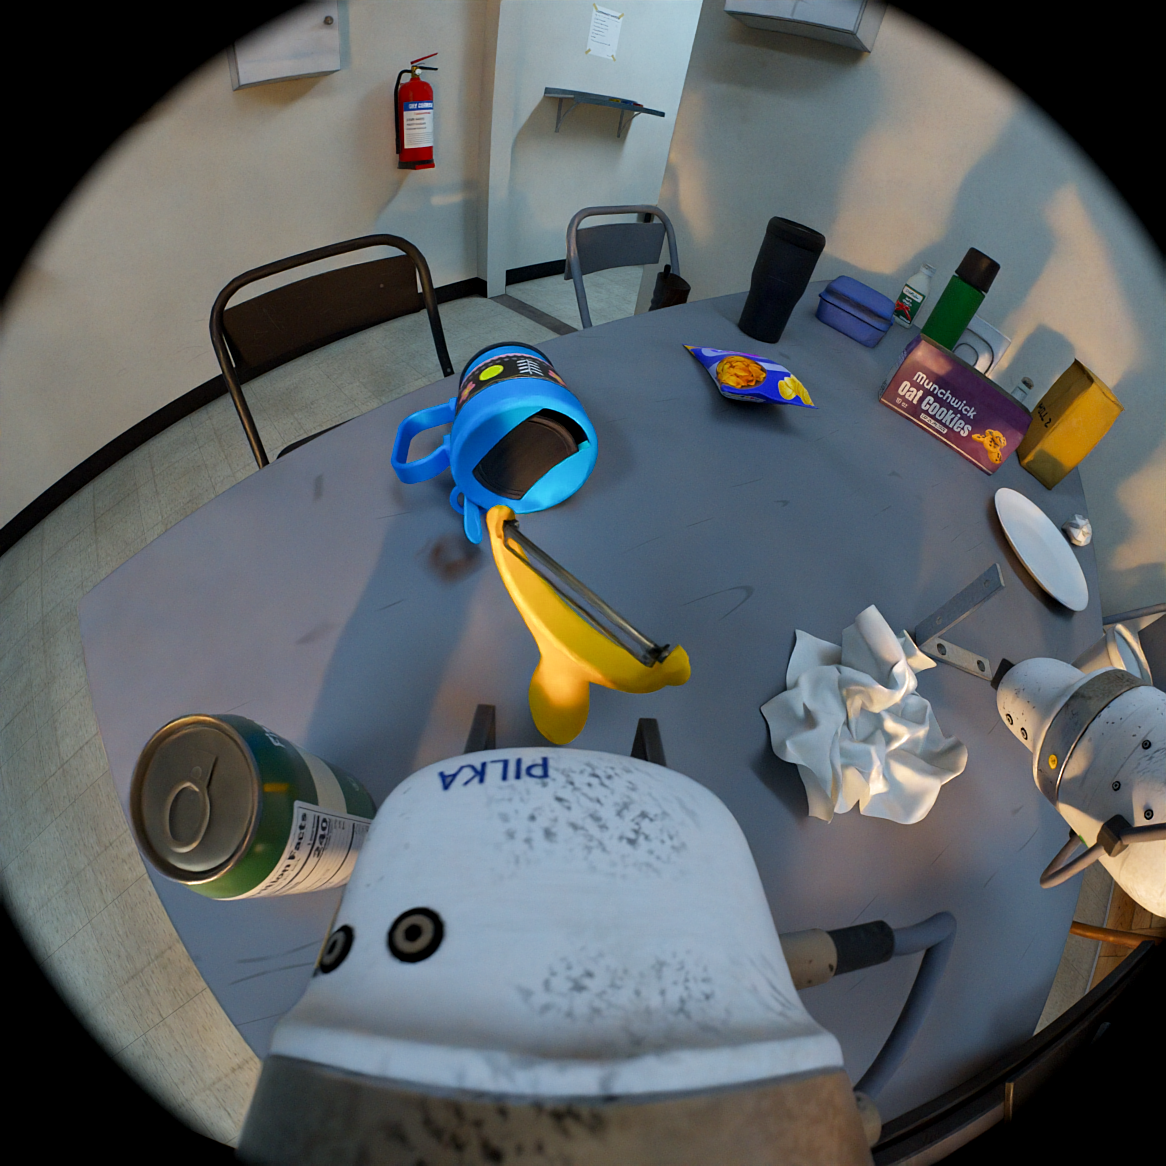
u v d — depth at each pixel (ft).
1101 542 2.539
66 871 1.746
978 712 0.959
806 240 1.385
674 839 0.197
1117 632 0.847
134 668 0.711
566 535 1.061
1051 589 1.267
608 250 2.968
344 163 3.660
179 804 0.319
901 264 2.715
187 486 3.894
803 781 0.758
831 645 0.994
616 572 1.024
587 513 1.107
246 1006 0.448
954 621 0.894
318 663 0.810
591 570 1.018
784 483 1.291
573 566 1.017
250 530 0.946
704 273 4.123
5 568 2.838
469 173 4.946
